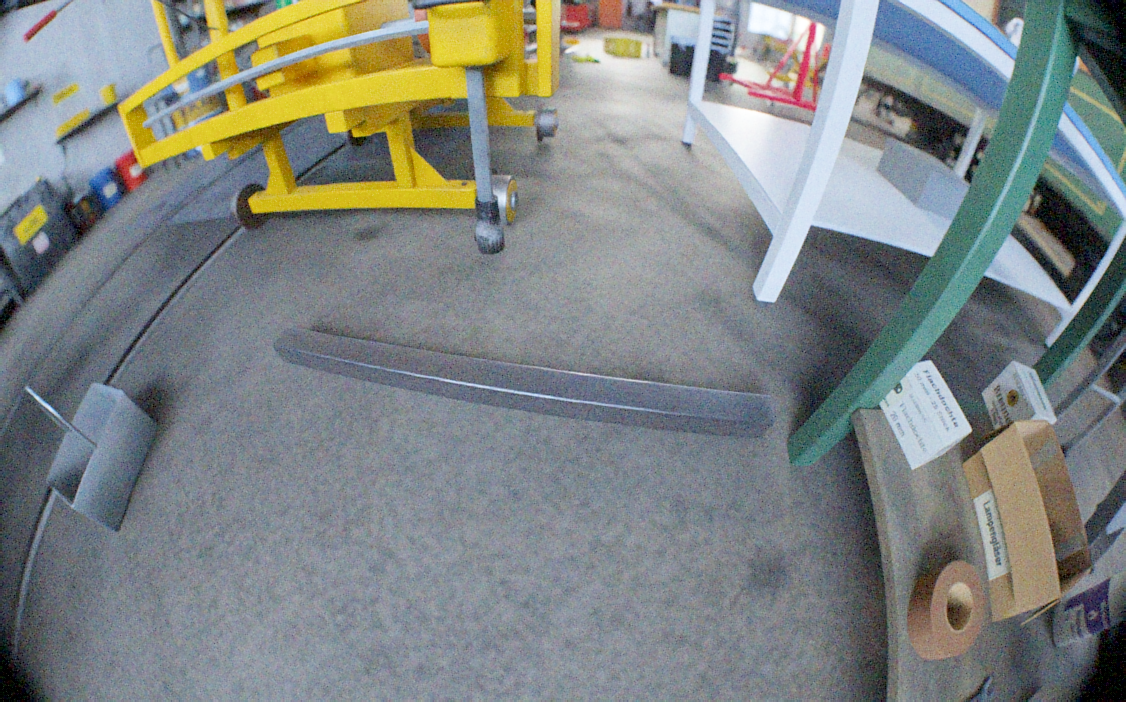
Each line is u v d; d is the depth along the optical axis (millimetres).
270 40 636
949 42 430
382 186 1003
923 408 341
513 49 473
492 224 662
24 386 543
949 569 217
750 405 597
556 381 635
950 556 254
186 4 1902
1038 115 102
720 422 591
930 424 326
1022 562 158
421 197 993
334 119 620
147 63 1831
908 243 693
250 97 3278
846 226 709
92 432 455
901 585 252
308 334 703
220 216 1284
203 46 2228
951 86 959
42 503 317
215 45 462
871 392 401
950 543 265
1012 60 233
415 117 1545
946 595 198
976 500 286
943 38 432
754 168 890
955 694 123
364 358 663
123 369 677
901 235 718
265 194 1060
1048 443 226
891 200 883
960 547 256
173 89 1876
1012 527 198
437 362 660
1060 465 190
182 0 1814
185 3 1880
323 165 1557
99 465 374
